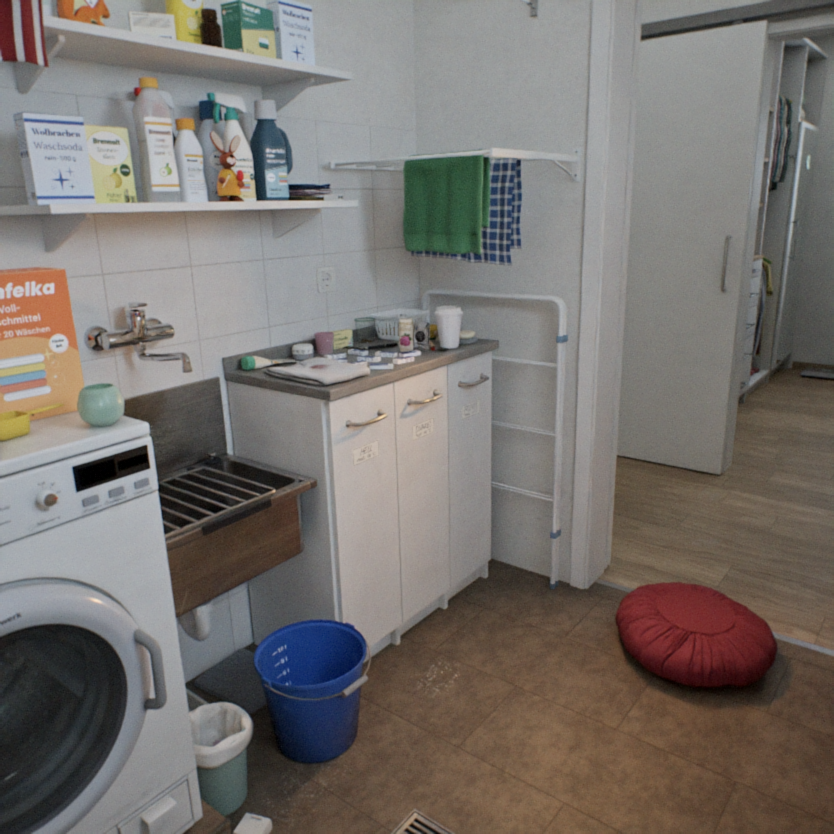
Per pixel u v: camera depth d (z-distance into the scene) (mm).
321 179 2221
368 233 2428
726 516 3116
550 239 2323
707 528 3007
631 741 1830
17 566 1060
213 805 1612
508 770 1747
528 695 2013
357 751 1822
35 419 1226
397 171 2496
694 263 3399
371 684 2077
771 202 5047
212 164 1820
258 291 2094
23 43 1076
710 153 3241
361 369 1904
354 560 1993
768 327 5255
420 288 2698
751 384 4930
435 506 2275
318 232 2246
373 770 1759
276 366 2079
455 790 1692
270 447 1992
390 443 2040
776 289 5161
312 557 1994
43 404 1232
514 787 1696
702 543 2877
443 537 2341
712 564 2709
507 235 2178
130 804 1286
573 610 2427
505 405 2588
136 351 1744
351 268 2389
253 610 2246
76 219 1488
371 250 2454
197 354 1961
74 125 1428
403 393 2052
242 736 1602
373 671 2136
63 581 1129
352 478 1932
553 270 2343
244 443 2063
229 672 2131
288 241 2155
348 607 2004
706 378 3494
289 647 1930
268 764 1787
